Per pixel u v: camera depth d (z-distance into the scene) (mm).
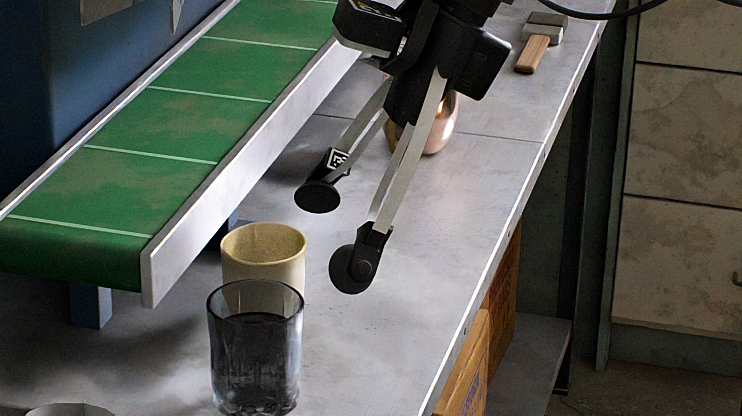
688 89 2654
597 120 2765
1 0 1602
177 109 1743
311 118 2000
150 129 1694
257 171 1698
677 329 2863
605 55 2714
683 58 2635
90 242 1466
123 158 1628
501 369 2665
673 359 2923
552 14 2299
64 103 1667
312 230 1729
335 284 1308
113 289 1606
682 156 2704
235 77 1830
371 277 1300
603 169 2798
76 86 1690
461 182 1844
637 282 2819
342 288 1308
